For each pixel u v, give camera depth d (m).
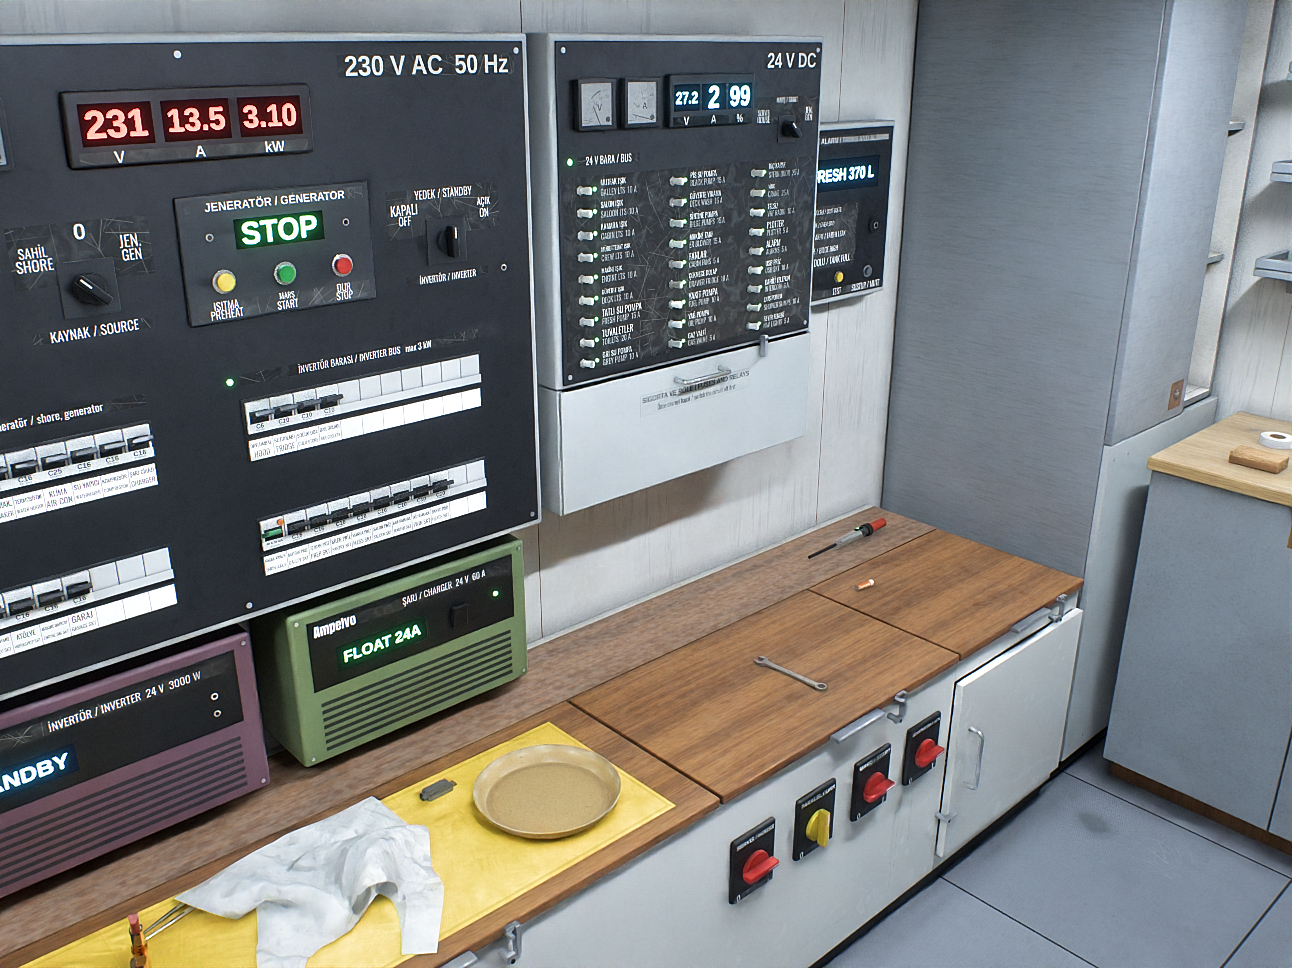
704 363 2.215
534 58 1.819
